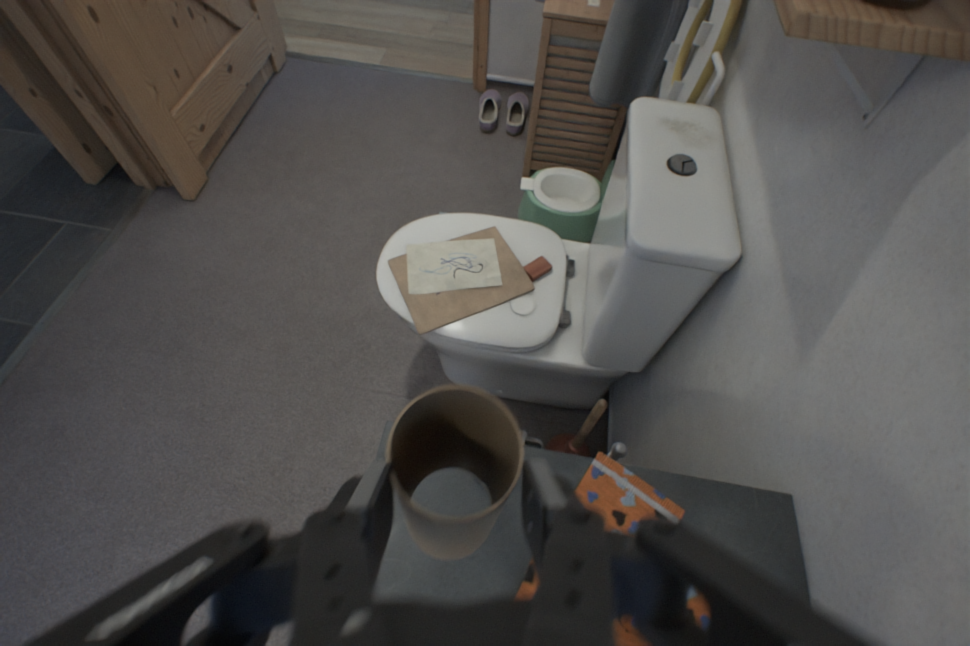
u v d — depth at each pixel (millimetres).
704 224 690
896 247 402
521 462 149
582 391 1237
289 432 1302
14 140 1861
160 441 1271
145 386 1351
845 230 470
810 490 459
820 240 508
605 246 905
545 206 1629
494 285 1027
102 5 1269
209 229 1672
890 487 369
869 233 437
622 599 102
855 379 424
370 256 1645
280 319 1492
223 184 1793
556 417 1366
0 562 1104
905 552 347
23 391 1325
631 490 472
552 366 1026
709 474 672
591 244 1125
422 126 2039
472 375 1275
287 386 1373
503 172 1910
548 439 1330
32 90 1475
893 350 388
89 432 1274
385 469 139
